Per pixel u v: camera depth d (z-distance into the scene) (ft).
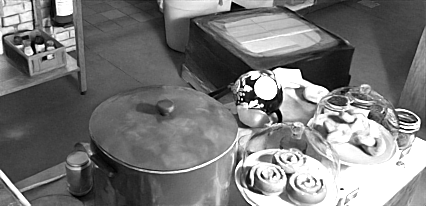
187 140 3.492
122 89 11.765
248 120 5.391
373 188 4.884
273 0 14.978
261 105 5.387
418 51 11.050
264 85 5.384
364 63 14.101
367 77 13.386
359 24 16.594
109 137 3.488
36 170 9.102
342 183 4.907
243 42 10.736
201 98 4.006
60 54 10.746
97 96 11.410
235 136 3.672
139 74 12.444
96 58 12.961
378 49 15.006
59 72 10.735
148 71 12.614
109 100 3.925
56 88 11.548
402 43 15.552
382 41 15.549
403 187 5.464
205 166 3.420
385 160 4.703
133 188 3.405
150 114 3.685
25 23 11.919
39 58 10.418
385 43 15.436
